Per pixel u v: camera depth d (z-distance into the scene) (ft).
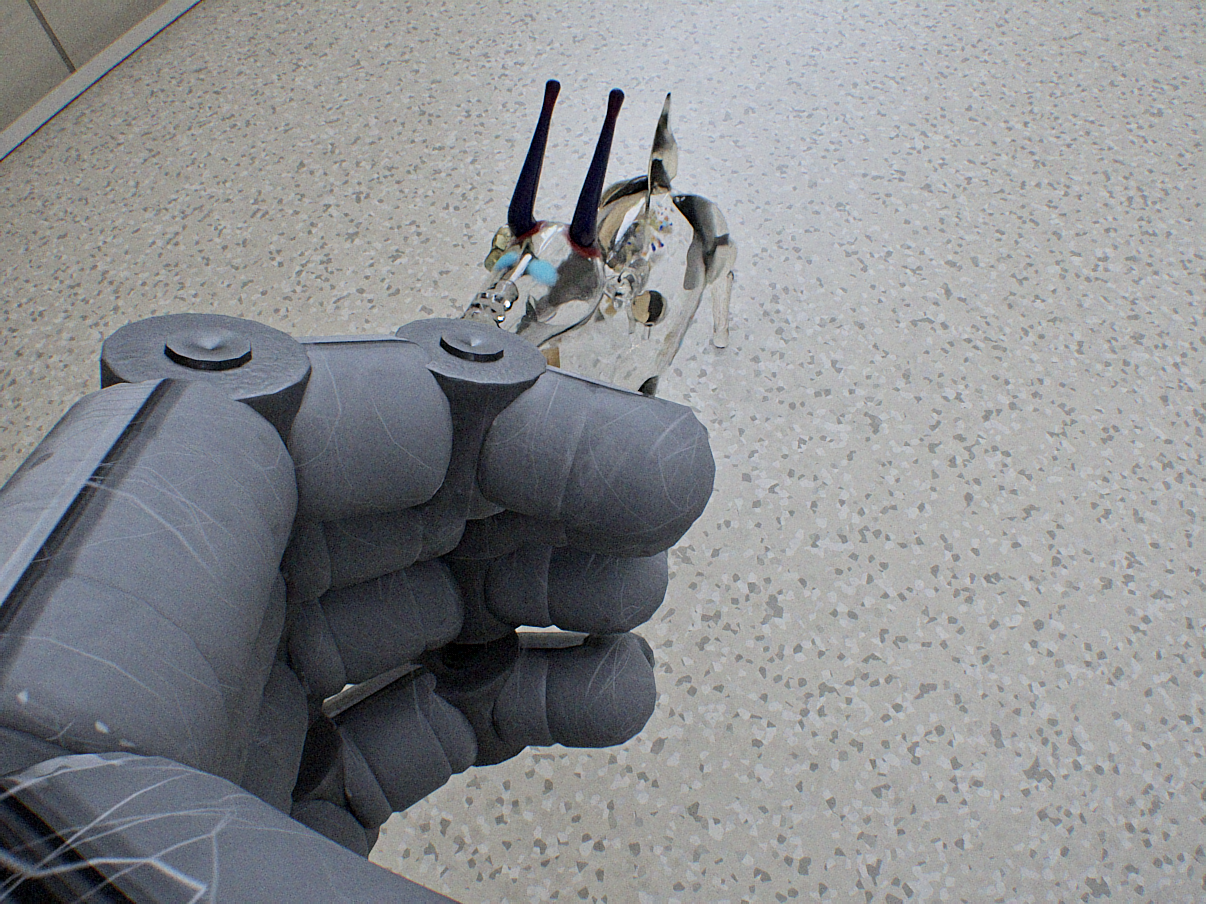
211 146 0.952
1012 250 0.776
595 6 1.034
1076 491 0.643
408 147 0.916
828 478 0.667
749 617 0.614
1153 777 0.527
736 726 0.574
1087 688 0.564
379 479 0.167
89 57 1.046
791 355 0.731
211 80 1.026
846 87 0.916
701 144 0.881
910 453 0.673
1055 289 0.748
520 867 0.536
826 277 0.774
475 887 0.531
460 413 0.177
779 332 0.745
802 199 0.828
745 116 0.900
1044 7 0.982
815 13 0.995
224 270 0.841
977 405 0.691
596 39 0.995
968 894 0.503
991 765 0.544
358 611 0.246
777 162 0.858
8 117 0.985
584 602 0.261
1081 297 0.741
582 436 0.179
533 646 0.290
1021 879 0.504
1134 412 0.675
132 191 0.924
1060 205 0.802
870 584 0.619
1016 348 0.718
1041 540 0.625
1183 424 0.665
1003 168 0.834
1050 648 0.581
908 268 0.773
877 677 0.583
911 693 0.575
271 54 1.043
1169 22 0.959
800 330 0.744
